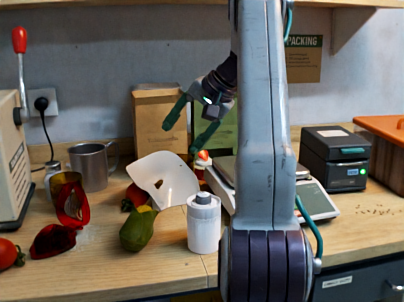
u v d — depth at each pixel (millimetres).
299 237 313
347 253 725
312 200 832
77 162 952
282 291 300
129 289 633
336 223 825
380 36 1352
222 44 1227
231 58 690
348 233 784
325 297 767
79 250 730
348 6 1150
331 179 941
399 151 987
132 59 1176
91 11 1101
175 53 1201
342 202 922
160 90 1075
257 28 382
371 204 908
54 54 1115
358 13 1147
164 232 798
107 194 974
